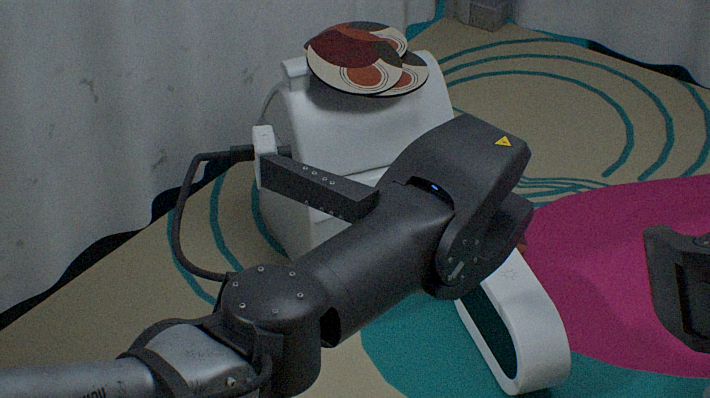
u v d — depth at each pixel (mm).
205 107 1595
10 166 1345
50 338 1388
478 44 1859
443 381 1337
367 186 1009
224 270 1474
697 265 1039
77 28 1370
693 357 1364
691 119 1710
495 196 997
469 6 1885
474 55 1836
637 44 1812
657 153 1650
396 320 1409
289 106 1362
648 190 1590
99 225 1509
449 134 1031
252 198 1578
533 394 1323
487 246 1041
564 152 1652
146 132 1522
